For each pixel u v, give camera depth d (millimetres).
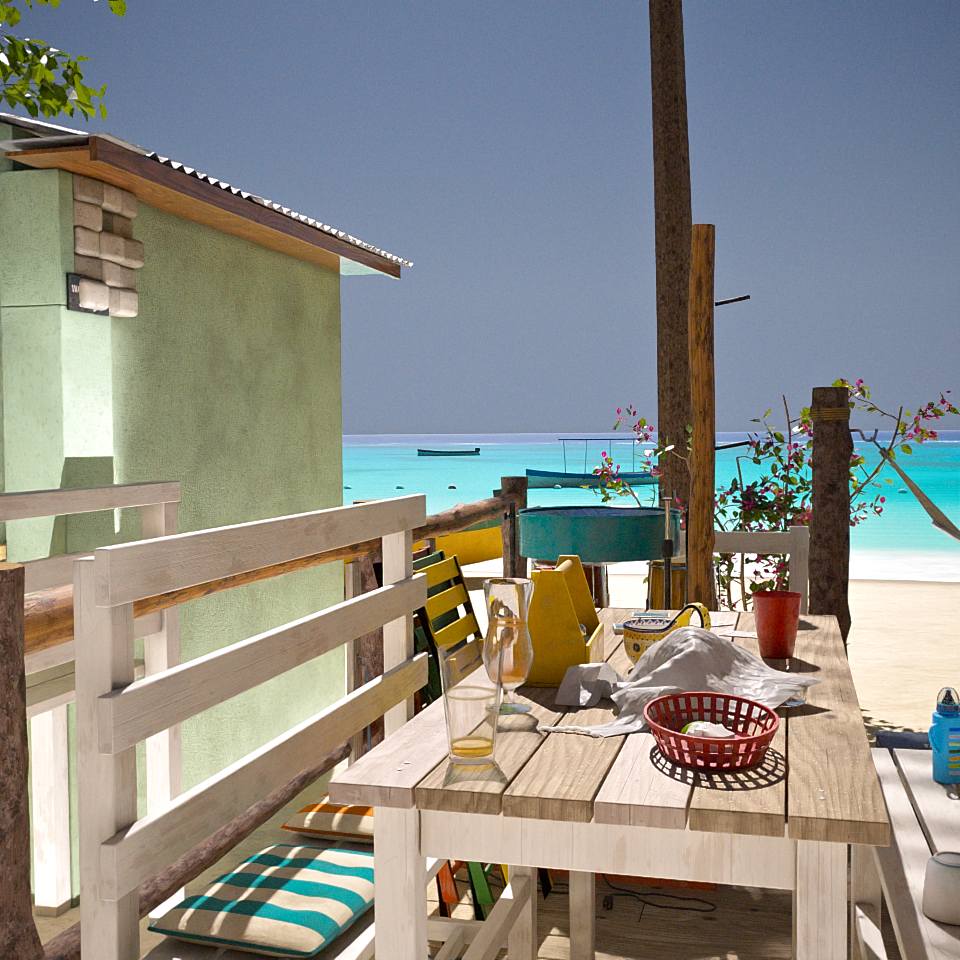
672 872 1406
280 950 1604
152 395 3846
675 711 1684
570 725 1721
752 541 4618
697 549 3423
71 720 3332
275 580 4772
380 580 3049
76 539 3352
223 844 2278
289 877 1805
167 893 2075
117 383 3645
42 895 3293
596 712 1799
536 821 1447
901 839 2091
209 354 4223
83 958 1645
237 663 1929
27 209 3294
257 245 4601
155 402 3864
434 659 3038
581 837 1433
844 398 4022
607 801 1366
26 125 3395
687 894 3417
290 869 1838
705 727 1553
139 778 3776
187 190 3522
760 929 3173
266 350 4683
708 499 3417
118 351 3650
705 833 1394
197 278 4136
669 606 3620
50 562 2685
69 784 3336
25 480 3332
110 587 1567
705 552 3420
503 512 4521
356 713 2462
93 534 3434
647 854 1413
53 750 3267
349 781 1453
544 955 3025
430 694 3035
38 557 3331
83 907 1641
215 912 1684
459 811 1413
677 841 1403
